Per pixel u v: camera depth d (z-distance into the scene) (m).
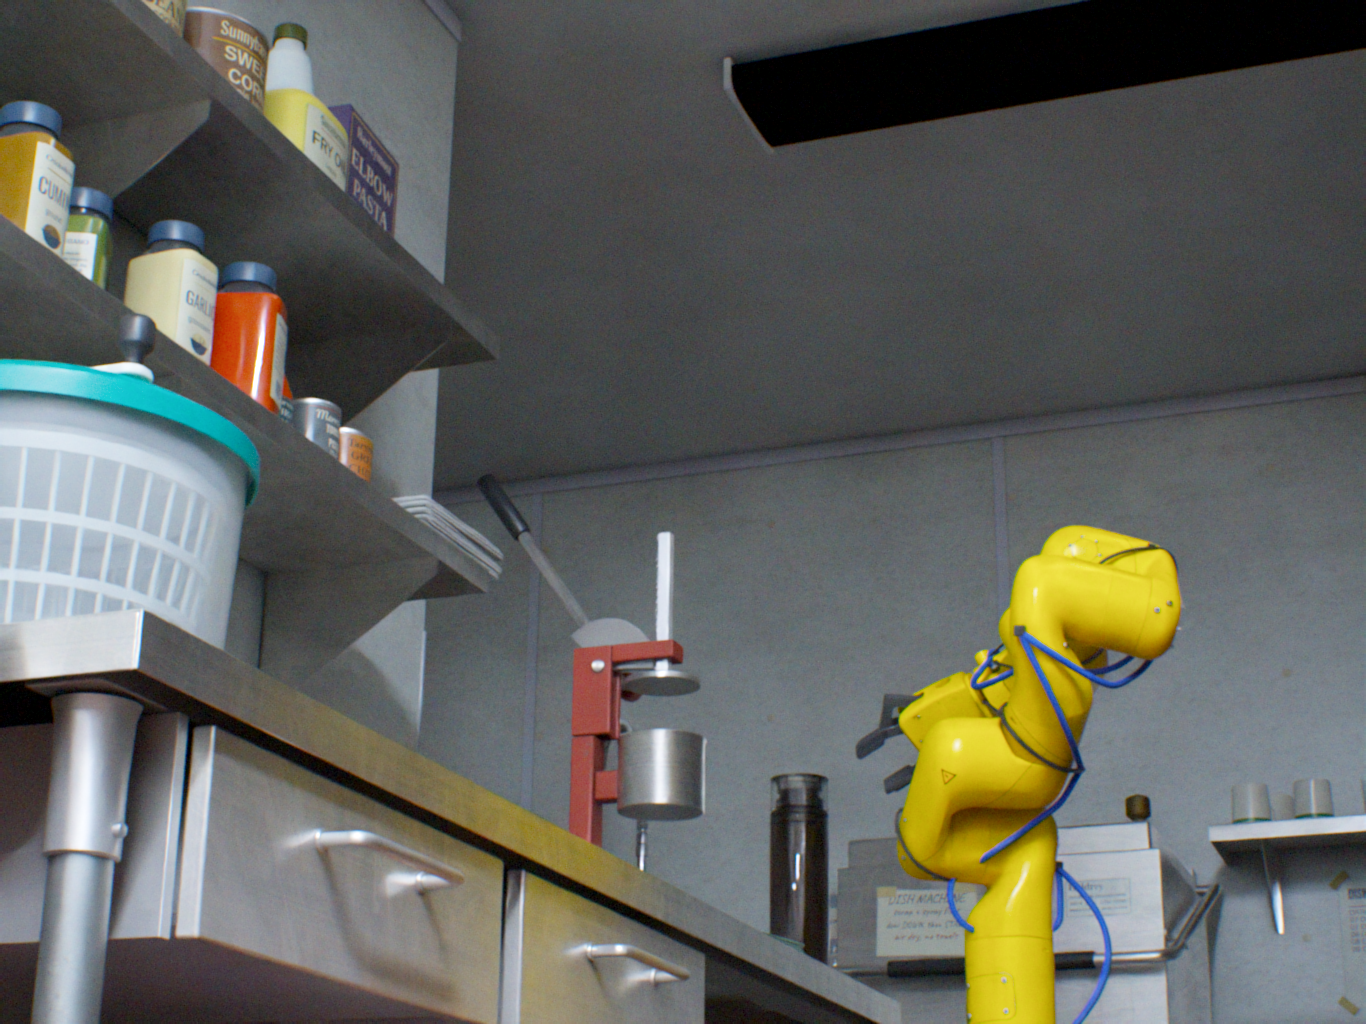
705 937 2.280
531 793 5.561
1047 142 4.179
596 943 2.041
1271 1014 4.746
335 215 2.762
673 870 5.357
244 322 2.556
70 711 1.427
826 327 4.961
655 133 4.177
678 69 3.964
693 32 3.850
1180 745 5.018
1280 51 3.746
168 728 1.470
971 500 5.405
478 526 5.884
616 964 2.081
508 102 4.080
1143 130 4.129
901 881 4.425
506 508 3.295
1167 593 2.287
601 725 3.012
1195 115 4.074
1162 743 5.034
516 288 4.804
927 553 5.400
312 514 2.786
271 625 2.981
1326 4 3.609
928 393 5.294
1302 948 4.770
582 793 2.988
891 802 5.219
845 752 5.302
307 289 2.959
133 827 1.454
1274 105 4.034
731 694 5.460
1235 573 5.107
